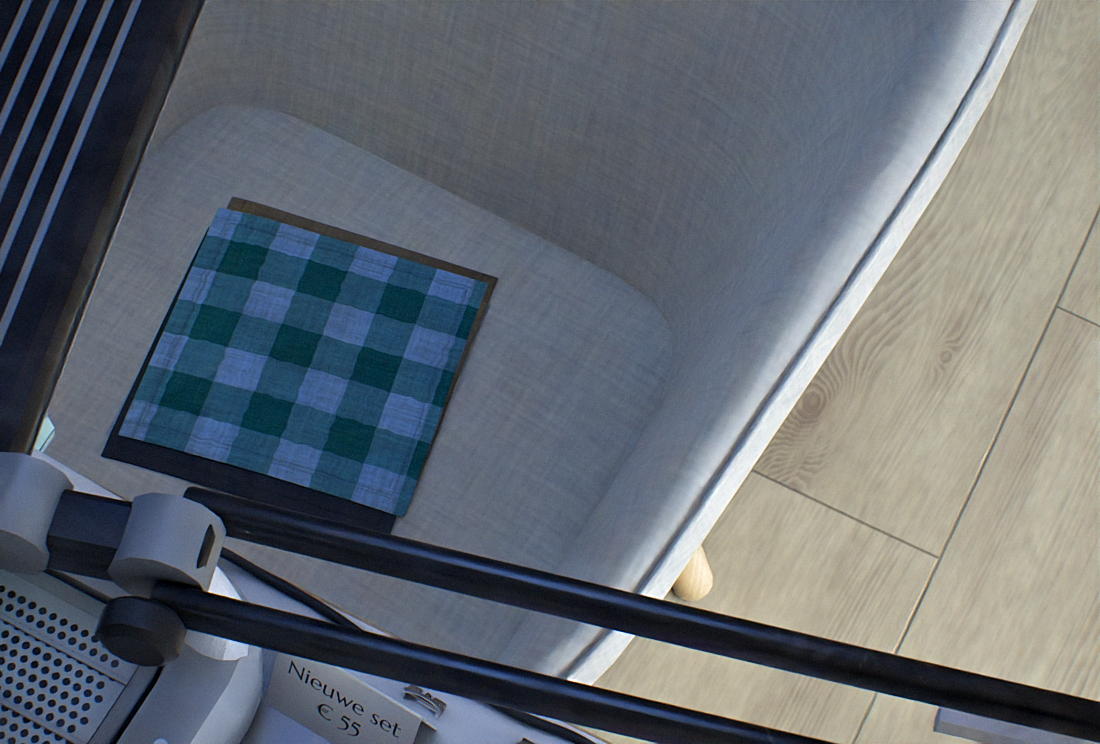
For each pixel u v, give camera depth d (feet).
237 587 3.222
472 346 4.750
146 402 4.593
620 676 6.132
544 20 4.625
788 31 4.329
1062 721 1.925
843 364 6.723
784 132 4.411
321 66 4.973
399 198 4.972
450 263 4.870
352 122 5.039
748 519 6.421
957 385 6.718
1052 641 6.293
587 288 4.889
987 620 6.312
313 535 1.928
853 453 6.564
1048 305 6.900
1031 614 6.333
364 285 4.790
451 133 4.927
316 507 4.504
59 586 3.190
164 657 1.869
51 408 4.601
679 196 4.709
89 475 4.511
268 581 3.414
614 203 4.827
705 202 4.667
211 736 3.094
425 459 4.586
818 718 6.113
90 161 2.110
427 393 4.658
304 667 3.245
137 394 4.603
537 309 4.832
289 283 4.770
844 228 3.913
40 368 1.993
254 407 4.598
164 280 4.784
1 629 3.145
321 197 4.940
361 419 4.608
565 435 4.682
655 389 4.779
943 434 6.624
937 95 3.889
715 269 4.675
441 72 4.836
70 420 4.584
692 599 6.242
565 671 3.943
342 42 4.908
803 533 6.411
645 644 6.189
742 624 1.930
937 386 6.710
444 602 4.456
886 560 6.387
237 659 3.137
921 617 6.301
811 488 6.491
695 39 4.475
